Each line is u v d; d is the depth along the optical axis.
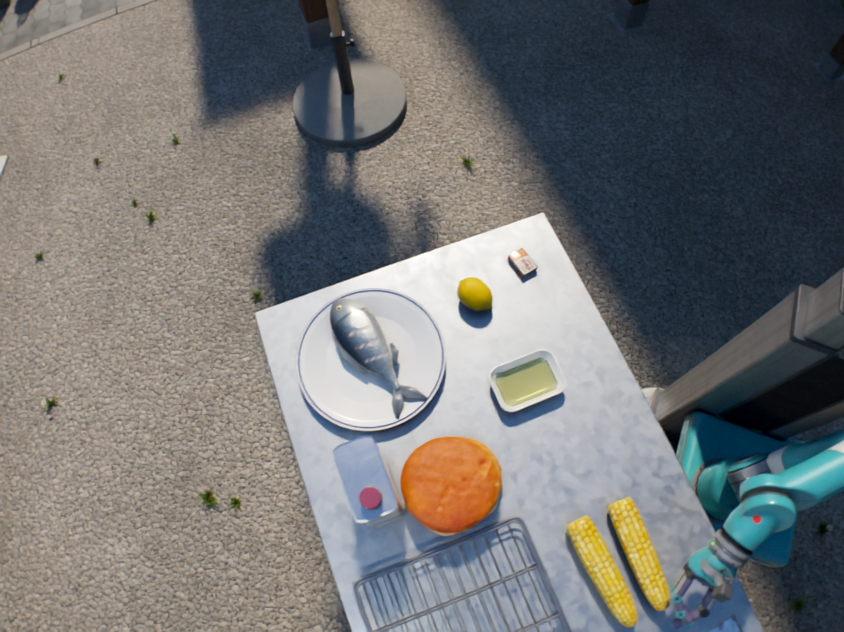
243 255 1.970
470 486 0.860
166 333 1.848
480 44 2.407
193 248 1.985
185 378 1.782
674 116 2.235
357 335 1.002
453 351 1.035
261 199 2.070
